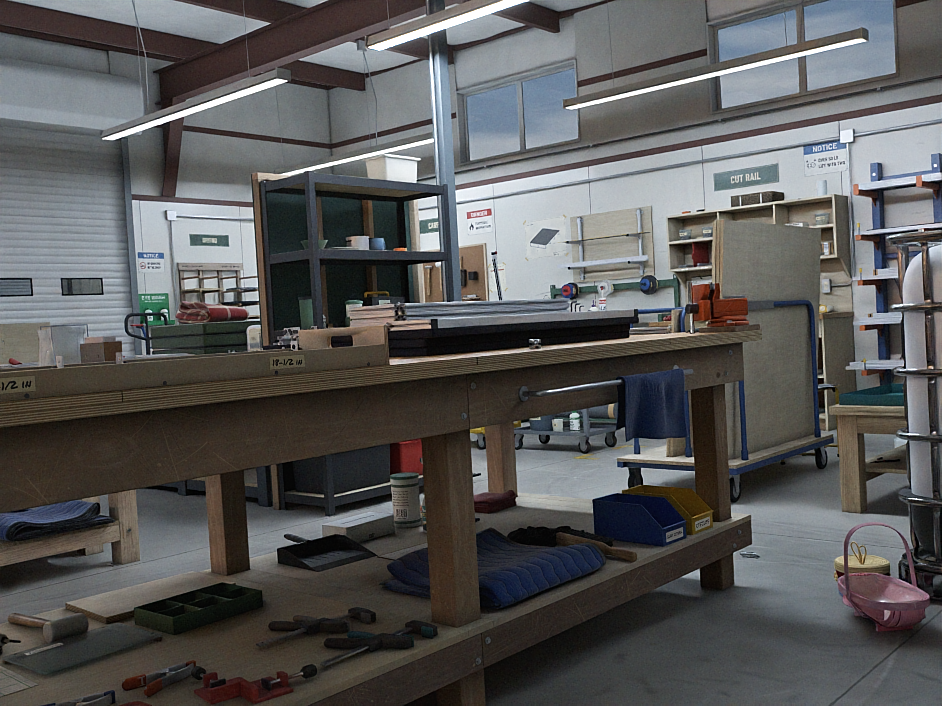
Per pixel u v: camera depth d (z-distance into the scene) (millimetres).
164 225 10240
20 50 9190
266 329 5402
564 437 8001
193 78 9817
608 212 9332
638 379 2803
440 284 10791
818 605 3165
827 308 7868
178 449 1778
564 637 2992
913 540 3313
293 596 2745
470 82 10450
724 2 8453
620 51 9163
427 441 2409
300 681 2072
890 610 2808
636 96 9078
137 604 2688
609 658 2786
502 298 10063
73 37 8907
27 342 3983
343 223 5894
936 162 7276
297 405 1982
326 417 2038
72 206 9467
